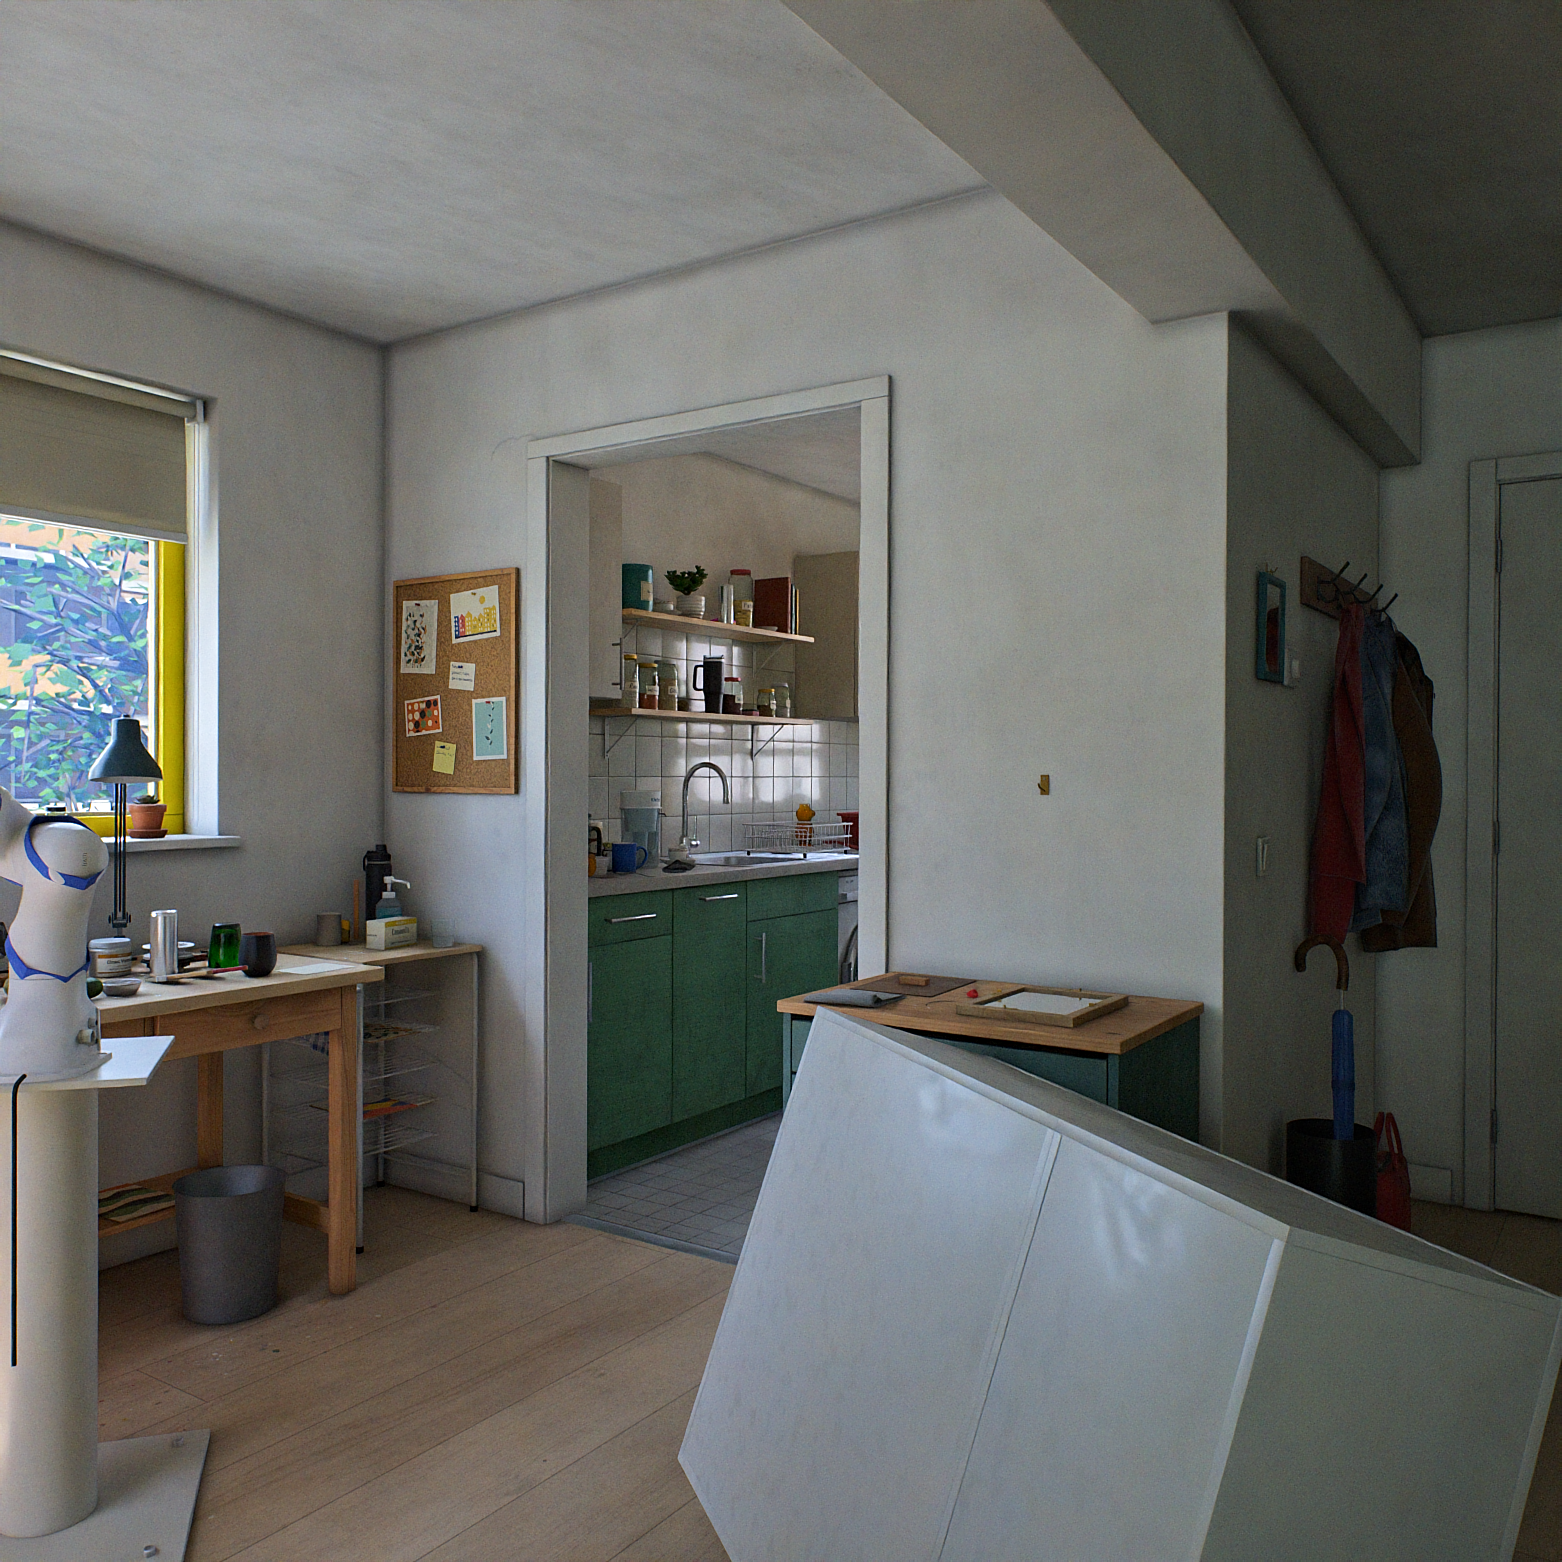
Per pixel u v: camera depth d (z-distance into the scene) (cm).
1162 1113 240.9
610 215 301.3
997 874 285.2
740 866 453.5
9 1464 209.6
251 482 358.2
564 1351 280.7
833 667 568.2
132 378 333.2
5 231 305.1
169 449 348.0
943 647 292.3
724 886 438.8
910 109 180.2
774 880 463.2
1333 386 307.6
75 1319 212.9
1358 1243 119.0
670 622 479.1
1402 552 386.8
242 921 357.0
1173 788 264.0
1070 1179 145.7
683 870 433.0
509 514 366.8
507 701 365.9
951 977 288.6
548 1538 212.3
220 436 350.5
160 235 313.8
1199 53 204.5
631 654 487.9
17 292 307.4
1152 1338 126.4
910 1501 153.6
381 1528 214.8
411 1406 256.1
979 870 287.6
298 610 370.8
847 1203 191.2
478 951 374.0
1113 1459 125.9
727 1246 343.4
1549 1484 229.9
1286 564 297.9
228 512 352.6
